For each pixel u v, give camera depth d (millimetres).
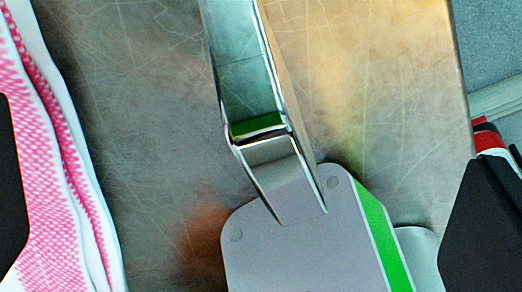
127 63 136
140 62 137
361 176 215
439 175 236
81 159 139
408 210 252
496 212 94
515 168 1295
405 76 177
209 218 202
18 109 114
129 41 131
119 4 123
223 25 112
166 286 231
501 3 1335
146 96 147
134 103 147
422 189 241
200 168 178
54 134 124
